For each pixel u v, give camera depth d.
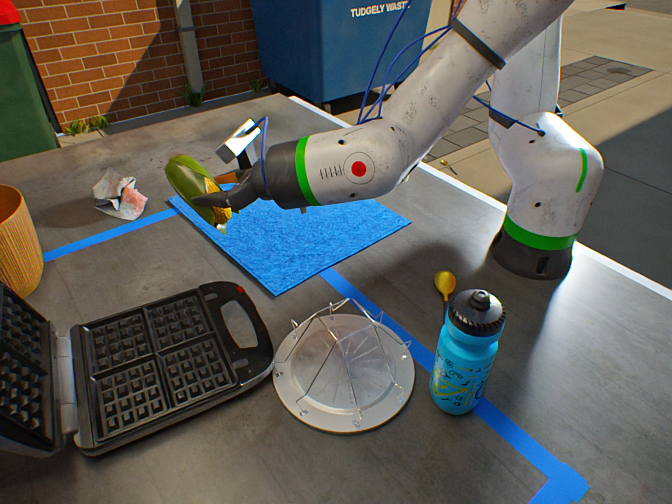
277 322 0.774
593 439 0.615
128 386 0.644
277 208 1.041
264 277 0.857
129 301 0.810
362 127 0.611
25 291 0.800
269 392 0.667
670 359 0.721
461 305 0.545
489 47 0.620
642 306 0.813
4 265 0.738
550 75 0.830
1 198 0.821
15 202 0.817
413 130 0.684
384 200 1.080
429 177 1.168
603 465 0.587
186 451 0.596
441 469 0.581
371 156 0.585
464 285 0.851
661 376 0.696
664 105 4.061
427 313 0.794
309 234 0.964
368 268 0.887
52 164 1.203
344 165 0.600
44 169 1.181
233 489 0.559
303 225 0.990
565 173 0.739
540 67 0.818
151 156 1.244
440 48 0.656
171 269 0.879
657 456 0.597
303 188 0.632
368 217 1.016
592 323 0.780
